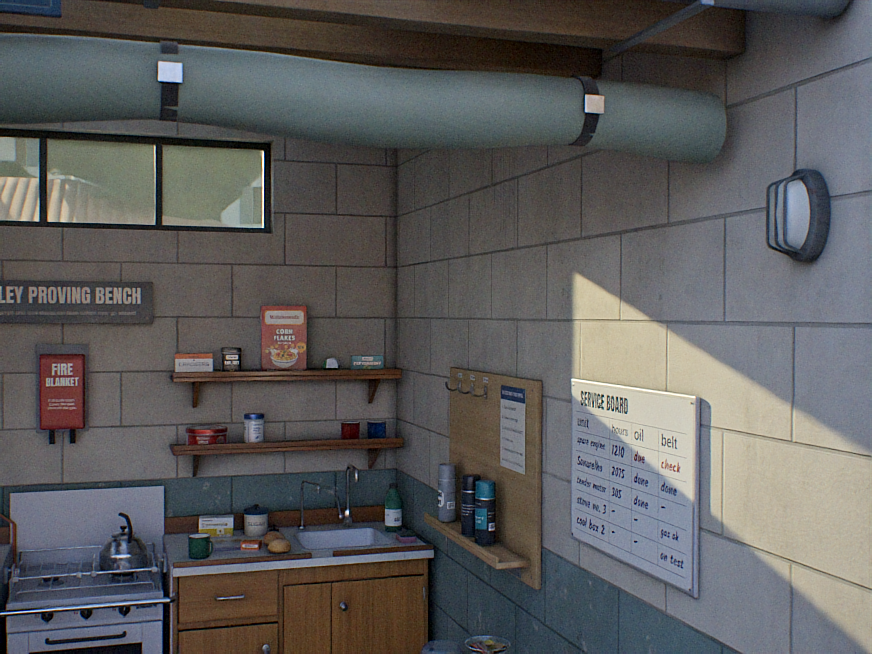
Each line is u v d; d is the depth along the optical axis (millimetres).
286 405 4375
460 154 3703
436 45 2503
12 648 3534
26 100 1628
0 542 3997
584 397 2712
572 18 1929
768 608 1979
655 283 2386
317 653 3824
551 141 1951
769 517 1976
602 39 1956
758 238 2009
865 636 1726
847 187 1768
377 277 4494
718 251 2141
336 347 4440
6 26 2215
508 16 1888
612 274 2589
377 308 4495
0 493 4027
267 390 4349
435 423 3984
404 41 2478
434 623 3996
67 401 4051
